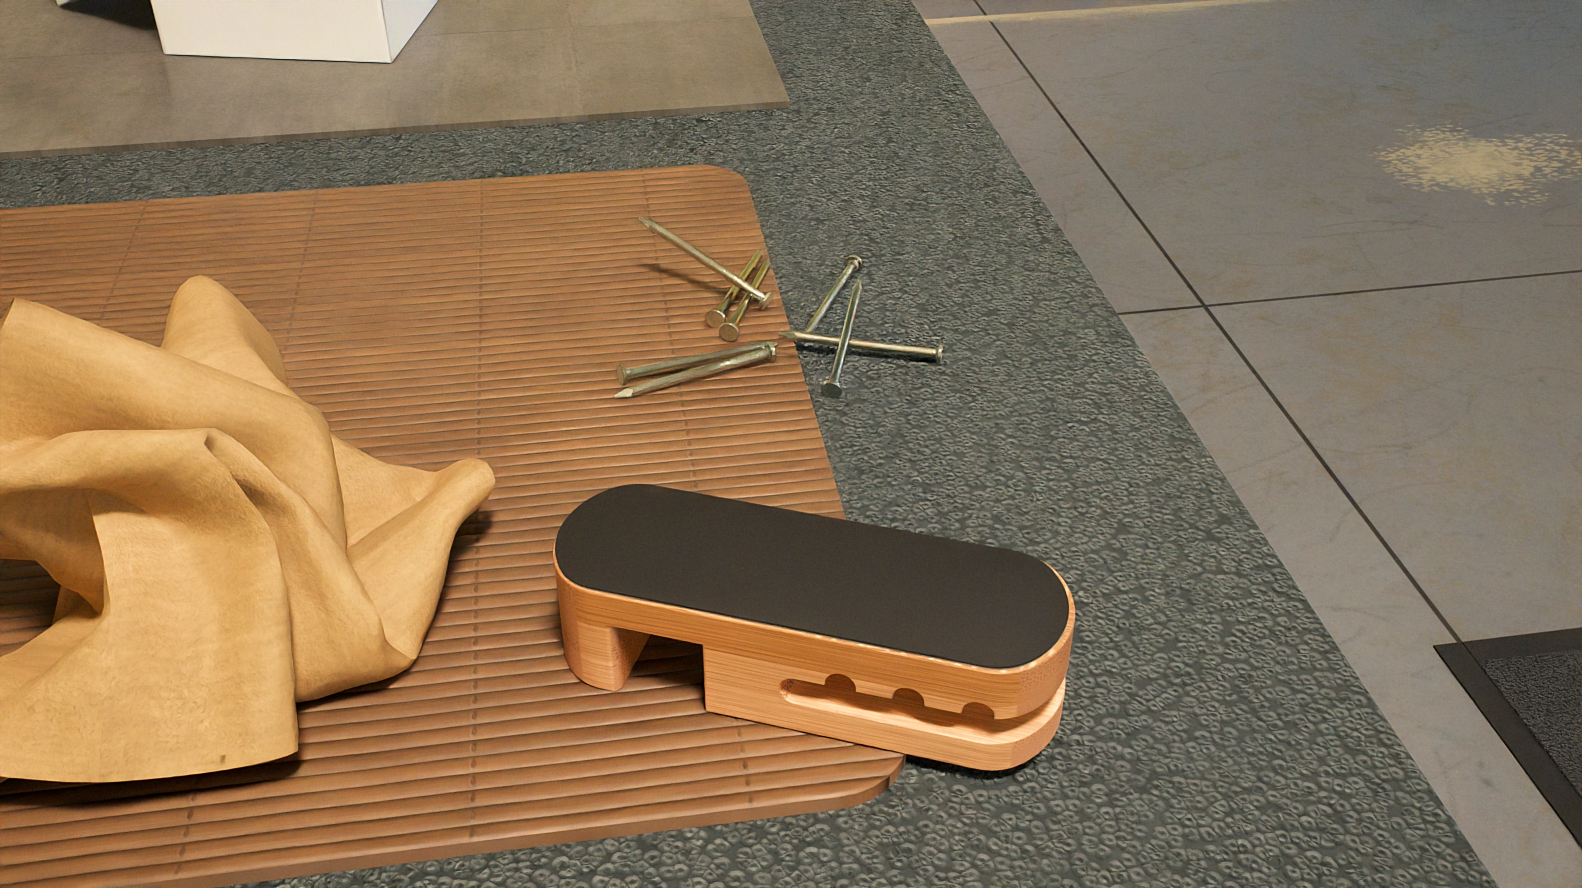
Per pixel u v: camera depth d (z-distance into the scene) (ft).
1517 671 4.951
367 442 1.452
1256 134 8.238
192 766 1.079
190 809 1.096
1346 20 9.569
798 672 1.119
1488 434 6.026
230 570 1.108
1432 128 8.293
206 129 2.017
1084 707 1.196
